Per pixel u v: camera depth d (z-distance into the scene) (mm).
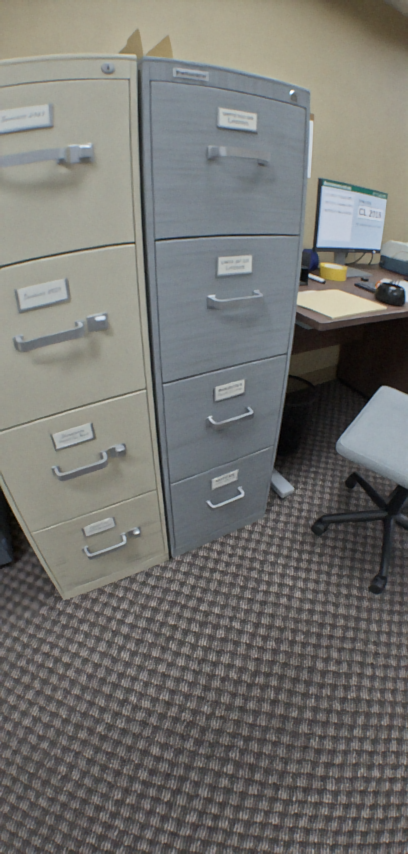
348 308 988
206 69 428
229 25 773
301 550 1190
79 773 610
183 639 944
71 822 495
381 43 962
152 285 643
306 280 1207
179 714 763
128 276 611
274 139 564
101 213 523
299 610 1008
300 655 889
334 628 948
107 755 660
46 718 722
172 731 724
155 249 607
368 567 1113
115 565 1052
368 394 1944
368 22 865
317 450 1621
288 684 821
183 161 527
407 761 584
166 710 772
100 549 978
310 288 1180
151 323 695
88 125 422
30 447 701
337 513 1209
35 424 680
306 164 625
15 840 419
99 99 400
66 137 419
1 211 442
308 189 1364
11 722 695
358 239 1383
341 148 1295
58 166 443
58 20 571
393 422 1000
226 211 621
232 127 517
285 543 1217
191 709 775
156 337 710
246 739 703
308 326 983
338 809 517
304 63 965
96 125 427
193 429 898
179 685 831
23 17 514
